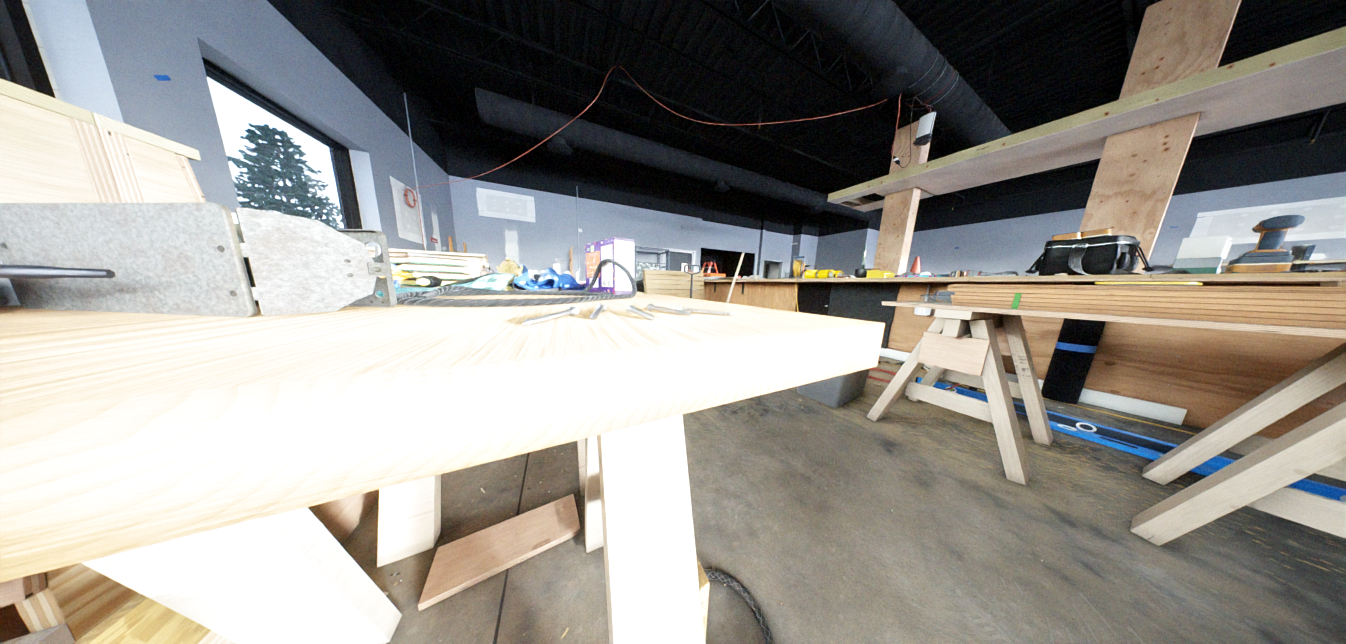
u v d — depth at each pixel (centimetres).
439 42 293.5
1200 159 412.1
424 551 56.1
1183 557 58.9
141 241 11.6
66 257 12.1
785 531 62.8
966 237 697.0
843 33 203.5
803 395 141.9
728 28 269.3
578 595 48.9
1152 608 49.1
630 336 9.8
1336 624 47.4
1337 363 62.3
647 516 25.0
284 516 27.4
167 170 34.0
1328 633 46.1
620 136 379.1
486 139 466.1
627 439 25.3
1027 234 606.5
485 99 303.7
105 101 108.5
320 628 34.7
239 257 11.5
